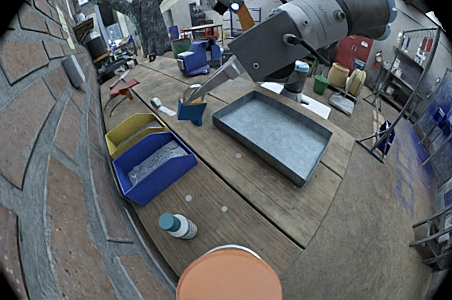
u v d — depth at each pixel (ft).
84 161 0.667
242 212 0.877
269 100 1.466
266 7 10.817
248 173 1.042
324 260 2.537
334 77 6.577
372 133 5.001
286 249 0.710
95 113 1.473
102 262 0.305
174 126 1.396
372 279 1.686
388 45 4.597
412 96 1.747
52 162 0.333
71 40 1.162
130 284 0.345
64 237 0.218
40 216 0.166
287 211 0.854
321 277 2.277
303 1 0.242
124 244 0.543
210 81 0.489
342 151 1.101
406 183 3.134
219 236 0.793
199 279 0.190
